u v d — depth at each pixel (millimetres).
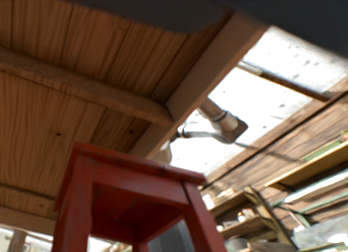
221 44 403
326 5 73
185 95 474
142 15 199
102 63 502
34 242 5959
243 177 2240
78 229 267
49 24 455
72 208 288
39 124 562
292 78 1719
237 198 2114
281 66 1674
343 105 1612
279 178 1747
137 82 525
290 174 1687
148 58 478
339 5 69
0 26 473
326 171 1594
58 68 503
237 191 2143
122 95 501
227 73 382
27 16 450
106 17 430
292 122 1900
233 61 366
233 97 1928
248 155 2227
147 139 600
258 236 1900
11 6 440
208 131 906
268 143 2060
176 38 440
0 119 569
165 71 496
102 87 500
